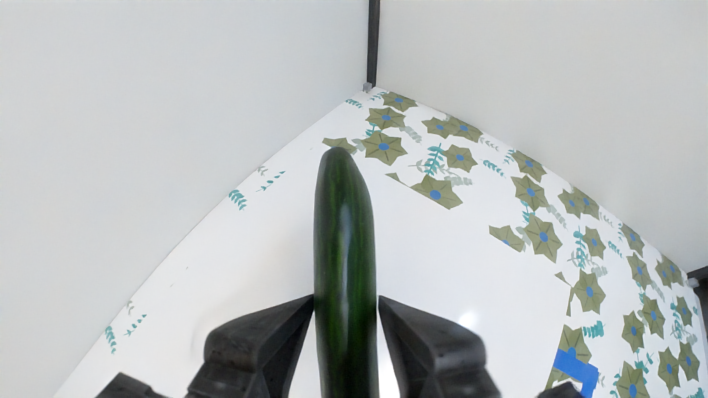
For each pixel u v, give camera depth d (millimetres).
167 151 256
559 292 275
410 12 387
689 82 123
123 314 262
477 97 444
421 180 408
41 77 89
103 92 148
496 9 282
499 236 341
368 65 541
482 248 329
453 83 458
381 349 258
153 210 274
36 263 130
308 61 385
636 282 256
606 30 179
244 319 78
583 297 264
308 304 119
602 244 314
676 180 201
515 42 305
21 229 110
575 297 266
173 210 307
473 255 324
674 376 141
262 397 58
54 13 73
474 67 399
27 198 111
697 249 202
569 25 217
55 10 73
